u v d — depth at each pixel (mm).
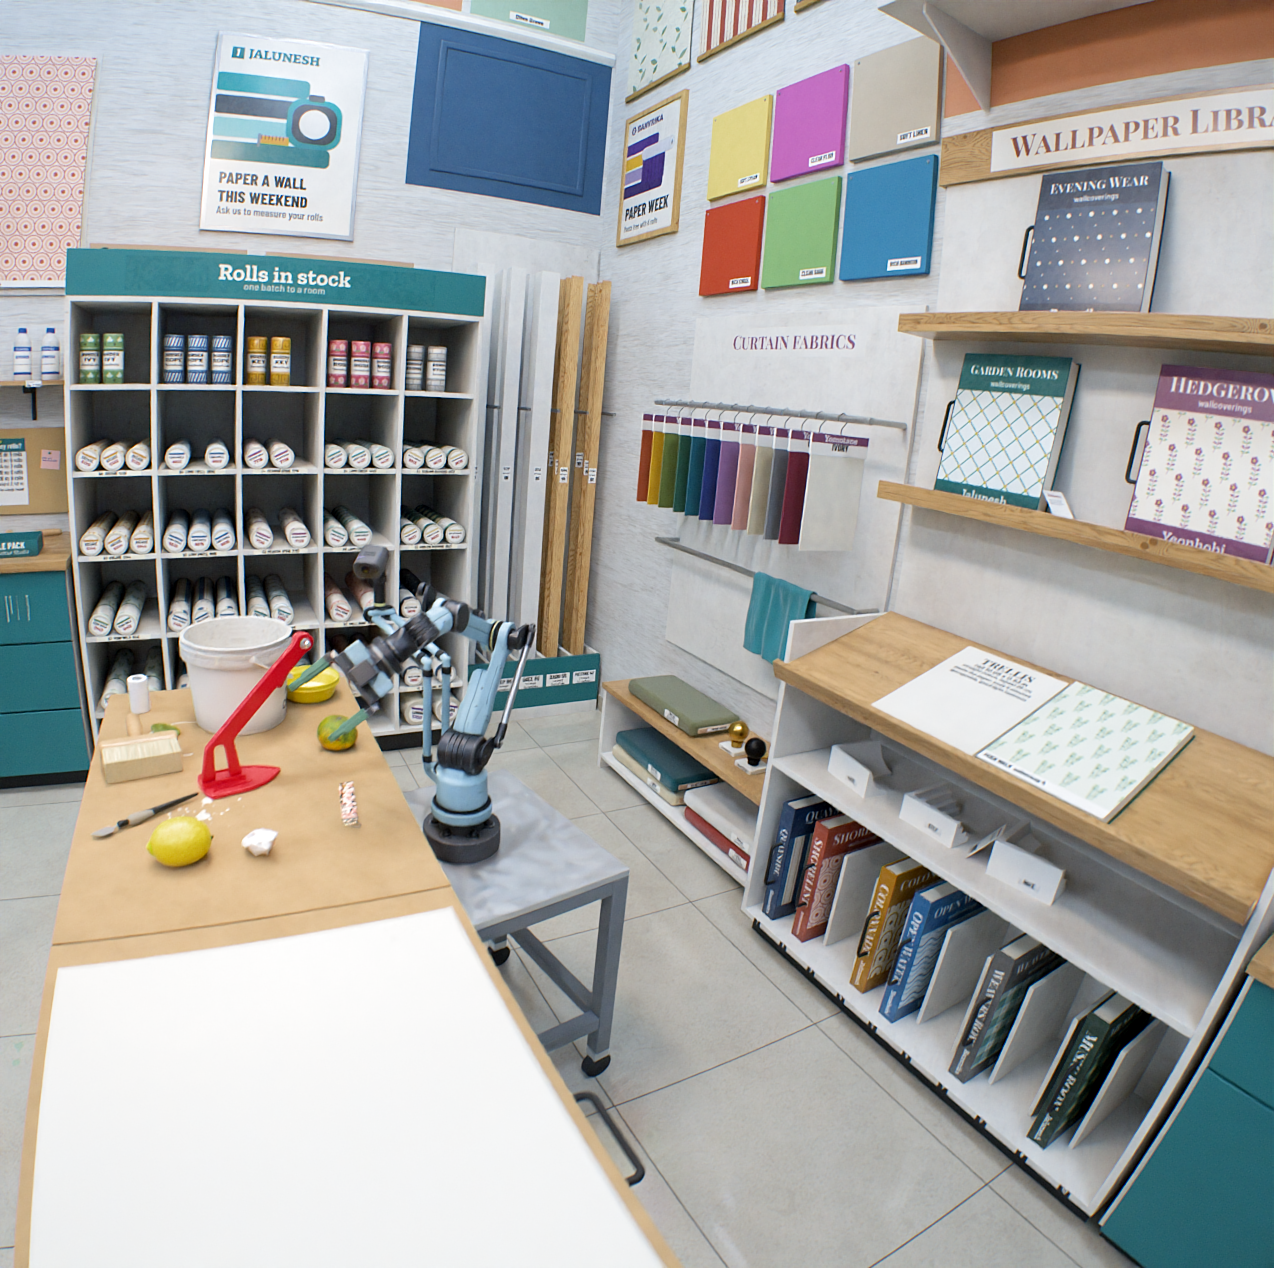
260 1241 520
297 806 1243
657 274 3119
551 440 3547
